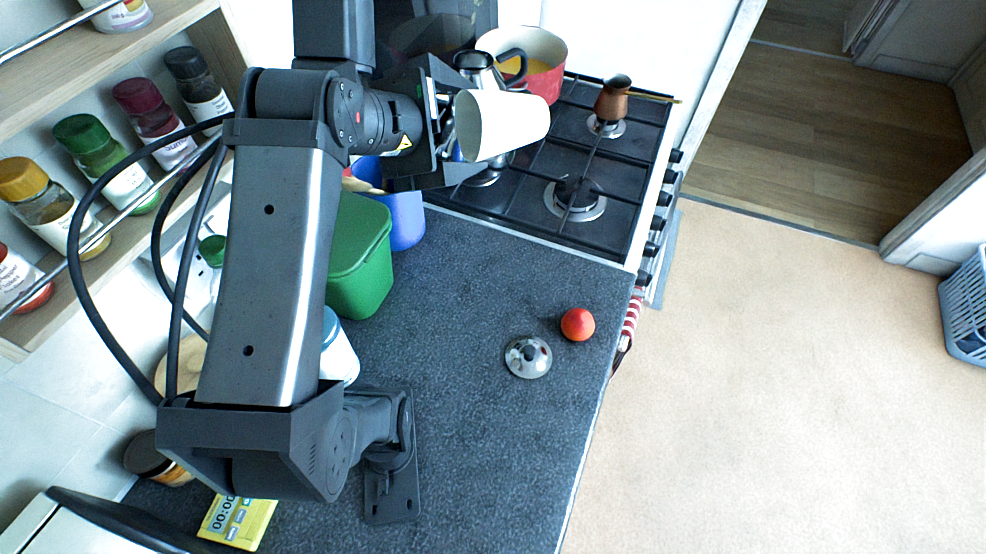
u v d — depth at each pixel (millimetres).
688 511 1464
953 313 1832
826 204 2262
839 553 1402
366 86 888
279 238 296
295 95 304
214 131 553
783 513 1464
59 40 414
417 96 460
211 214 601
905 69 2907
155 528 555
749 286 1972
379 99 419
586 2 1731
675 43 1720
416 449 692
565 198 989
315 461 300
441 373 763
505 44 1202
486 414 724
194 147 527
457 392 744
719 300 1929
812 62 3011
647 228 964
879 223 2193
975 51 2715
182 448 274
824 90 2828
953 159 2468
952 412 1662
